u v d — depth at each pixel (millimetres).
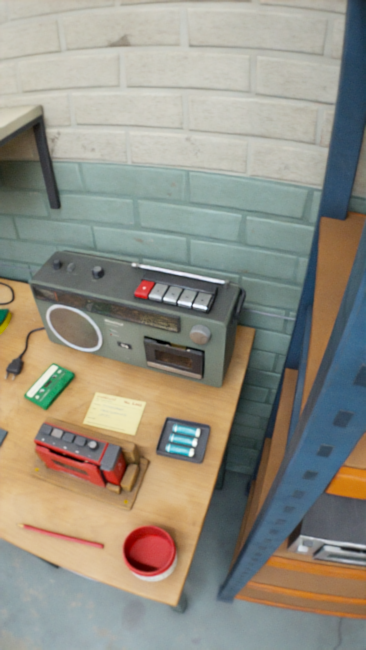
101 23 544
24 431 736
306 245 747
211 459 695
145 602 1182
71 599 1180
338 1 427
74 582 1226
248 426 1266
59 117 695
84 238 905
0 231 967
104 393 799
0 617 1105
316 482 343
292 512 412
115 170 753
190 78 583
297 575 848
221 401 780
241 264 828
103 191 797
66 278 762
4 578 1215
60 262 782
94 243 910
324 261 531
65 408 774
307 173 644
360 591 798
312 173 641
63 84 642
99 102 654
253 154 651
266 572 860
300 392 611
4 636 1054
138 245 872
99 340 813
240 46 523
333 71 506
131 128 682
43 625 1102
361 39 404
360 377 230
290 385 860
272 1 457
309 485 351
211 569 1265
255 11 476
